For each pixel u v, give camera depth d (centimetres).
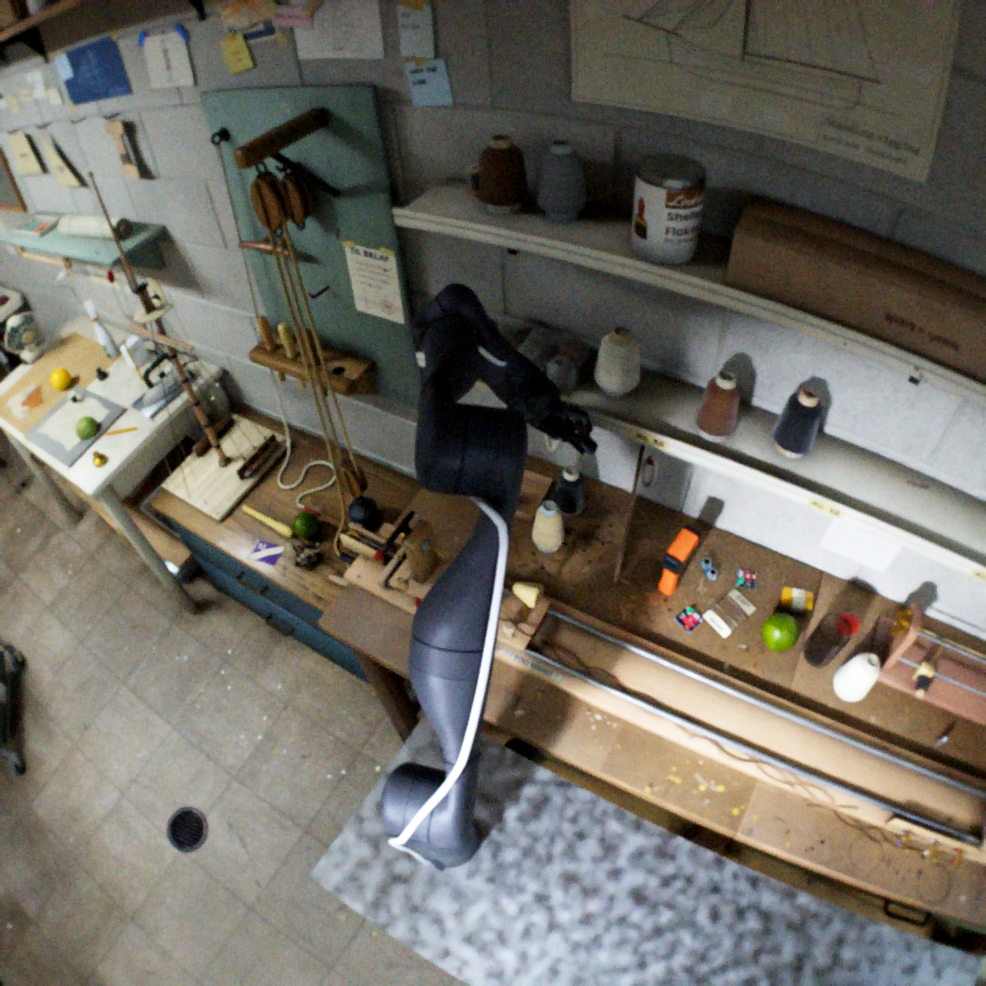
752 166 74.1
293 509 173.8
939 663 101.9
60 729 194.7
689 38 64.7
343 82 95.9
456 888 88.9
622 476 134.5
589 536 129.8
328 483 178.8
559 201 84.7
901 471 91.5
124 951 146.4
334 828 174.0
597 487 137.6
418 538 110.7
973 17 42.7
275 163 113.9
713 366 102.3
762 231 68.3
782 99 64.4
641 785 97.7
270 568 161.9
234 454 186.4
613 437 127.7
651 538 128.4
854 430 94.4
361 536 128.3
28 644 217.7
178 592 212.6
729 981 75.0
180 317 186.9
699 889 85.2
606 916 84.3
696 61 66.7
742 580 119.1
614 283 101.1
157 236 160.4
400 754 103.7
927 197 62.5
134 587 233.0
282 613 189.3
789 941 77.4
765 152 71.6
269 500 176.5
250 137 111.4
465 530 133.0
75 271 206.2
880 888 80.1
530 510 134.7
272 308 151.1
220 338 182.8
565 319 112.4
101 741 192.2
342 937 152.9
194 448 183.9
